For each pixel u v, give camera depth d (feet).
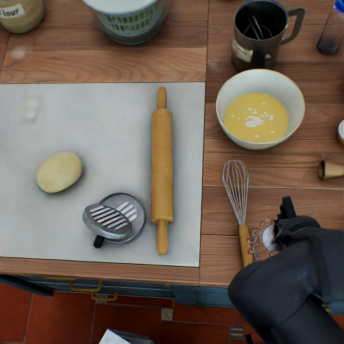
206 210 2.939
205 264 2.803
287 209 1.950
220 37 3.464
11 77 3.581
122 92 3.386
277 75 2.917
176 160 3.107
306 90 3.187
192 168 3.068
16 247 3.012
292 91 2.903
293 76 3.245
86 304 5.830
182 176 3.055
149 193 3.038
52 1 3.843
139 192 3.050
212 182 3.009
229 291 1.394
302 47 3.331
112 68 3.485
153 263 2.849
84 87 3.449
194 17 3.574
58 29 3.712
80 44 3.619
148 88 3.369
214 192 2.980
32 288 4.956
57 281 4.604
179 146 3.146
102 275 2.862
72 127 3.323
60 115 3.378
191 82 3.341
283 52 3.336
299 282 1.298
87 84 3.457
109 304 5.796
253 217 2.879
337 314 4.999
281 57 3.321
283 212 2.056
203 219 2.918
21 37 3.731
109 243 2.938
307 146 3.020
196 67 3.386
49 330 5.763
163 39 3.529
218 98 2.891
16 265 2.963
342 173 2.810
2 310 5.944
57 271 2.911
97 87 3.433
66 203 3.090
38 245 2.997
